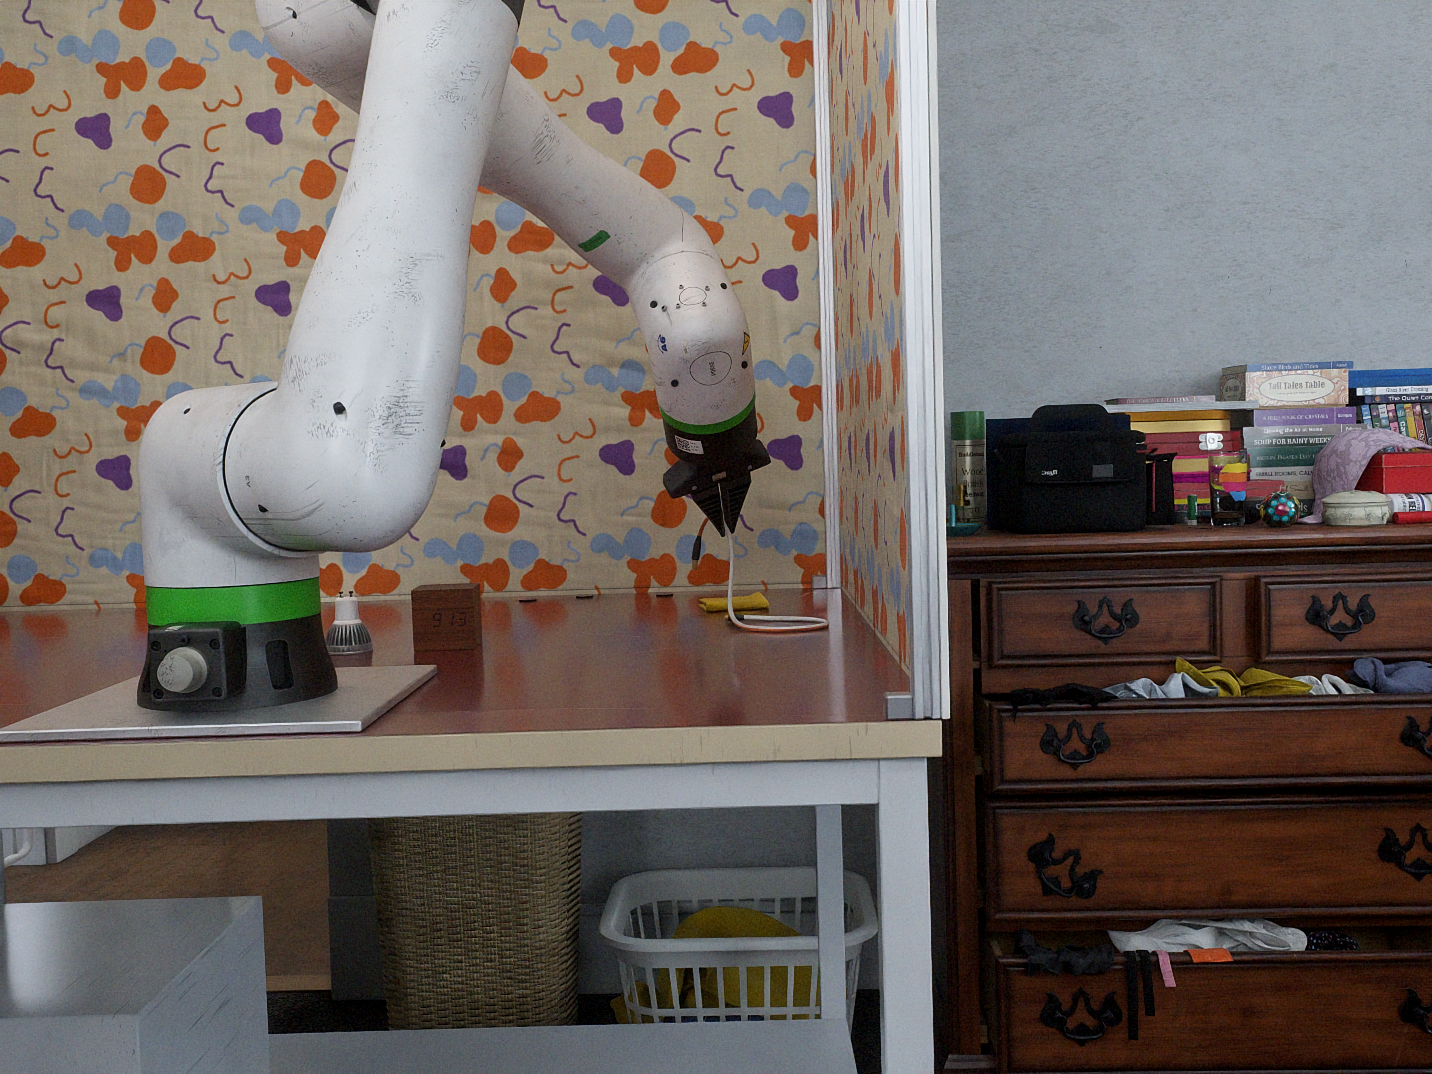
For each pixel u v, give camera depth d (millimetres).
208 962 1513
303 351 1004
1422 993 2095
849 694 1141
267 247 1981
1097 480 2179
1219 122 2592
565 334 1983
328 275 1014
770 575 2001
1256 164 2594
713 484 1581
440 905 2364
